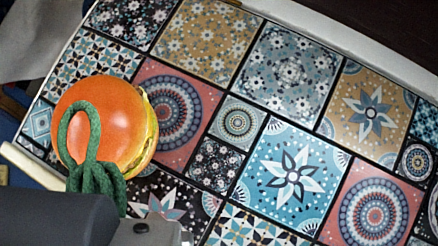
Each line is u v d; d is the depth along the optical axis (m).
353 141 0.373
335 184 0.365
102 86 0.318
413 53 0.368
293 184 0.367
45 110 0.396
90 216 0.103
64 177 0.381
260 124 0.382
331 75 0.390
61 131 0.225
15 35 0.711
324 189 0.364
